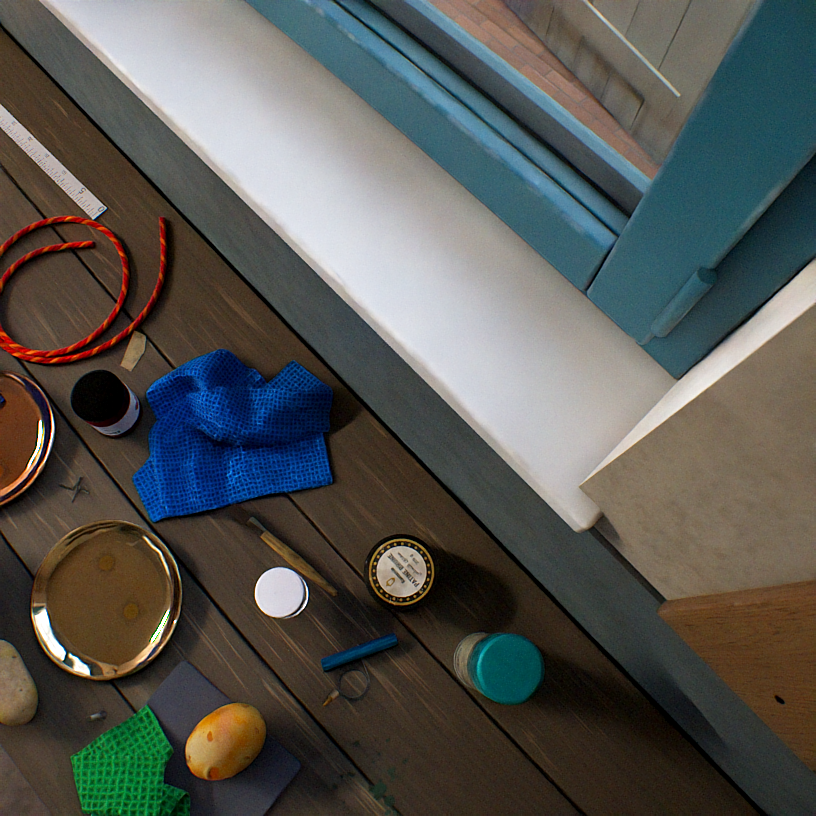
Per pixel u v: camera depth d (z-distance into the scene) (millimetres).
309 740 770
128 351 906
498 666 616
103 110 923
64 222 964
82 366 898
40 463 844
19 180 984
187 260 952
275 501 855
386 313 565
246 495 851
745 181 342
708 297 457
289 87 634
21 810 1447
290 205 593
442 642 811
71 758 735
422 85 516
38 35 918
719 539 405
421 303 569
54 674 778
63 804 735
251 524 829
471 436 650
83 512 839
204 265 951
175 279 942
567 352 561
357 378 847
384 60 523
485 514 819
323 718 779
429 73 521
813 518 315
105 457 862
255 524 829
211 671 789
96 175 991
